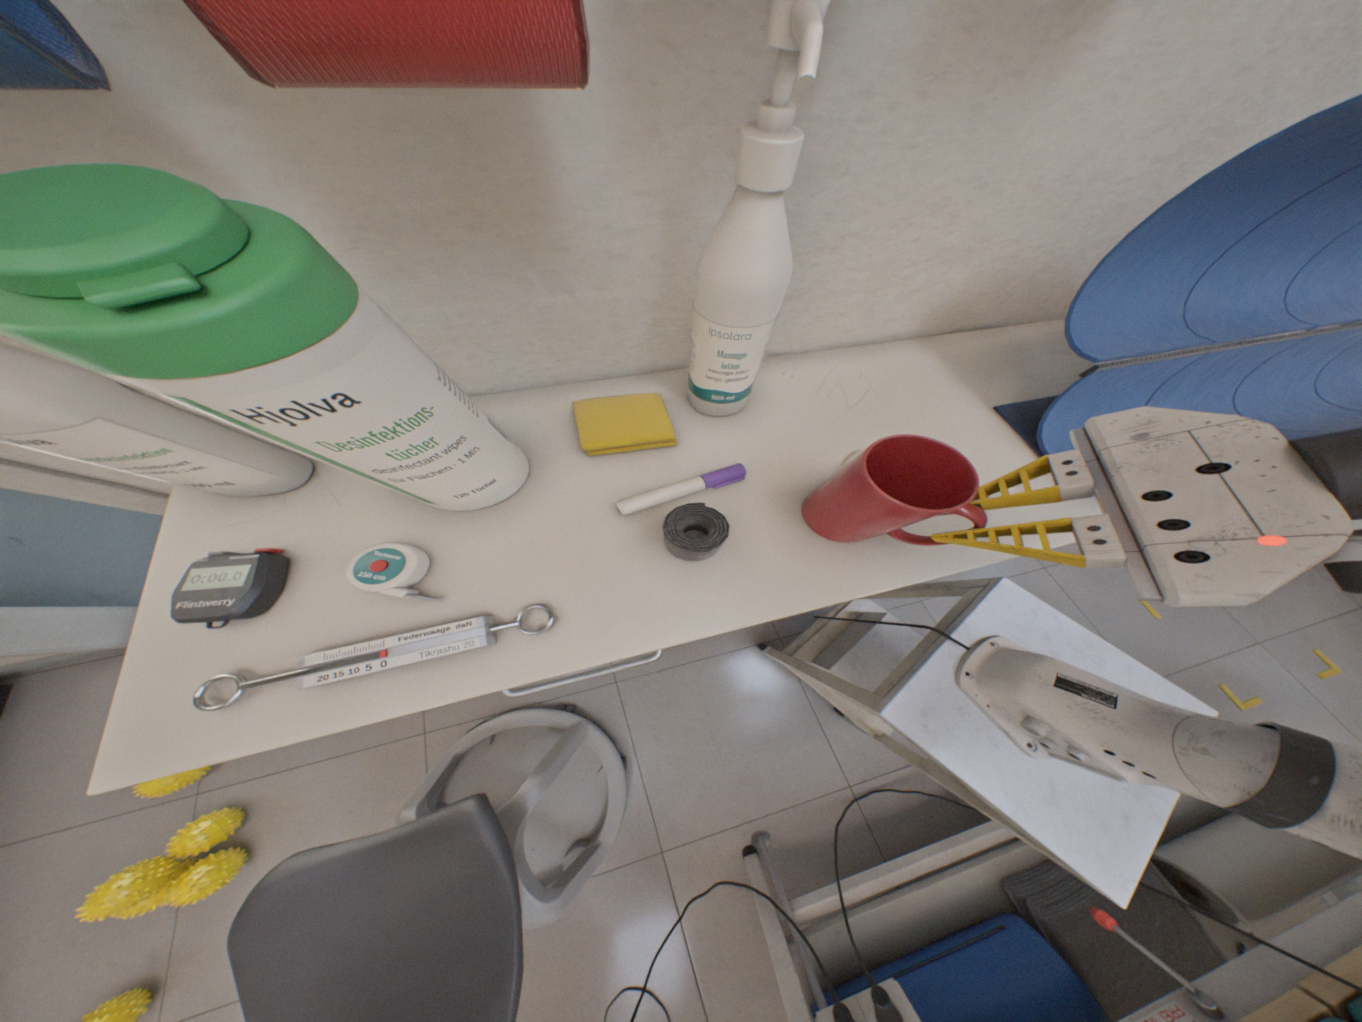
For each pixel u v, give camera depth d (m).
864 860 0.827
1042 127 0.214
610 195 0.197
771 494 0.291
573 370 0.324
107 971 0.689
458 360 0.283
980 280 0.333
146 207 0.094
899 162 0.215
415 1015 0.421
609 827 0.769
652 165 0.188
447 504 0.248
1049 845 0.371
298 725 0.203
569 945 0.739
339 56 0.102
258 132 0.146
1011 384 0.368
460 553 0.254
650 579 0.253
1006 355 0.389
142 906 0.671
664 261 0.242
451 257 0.209
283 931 0.422
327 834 0.796
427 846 0.467
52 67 0.094
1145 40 0.185
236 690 0.202
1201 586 0.124
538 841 0.785
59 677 0.900
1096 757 0.343
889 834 0.851
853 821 0.859
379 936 0.442
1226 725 0.288
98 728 0.858
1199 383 0.331
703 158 0.190
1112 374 0.280
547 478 0.286
